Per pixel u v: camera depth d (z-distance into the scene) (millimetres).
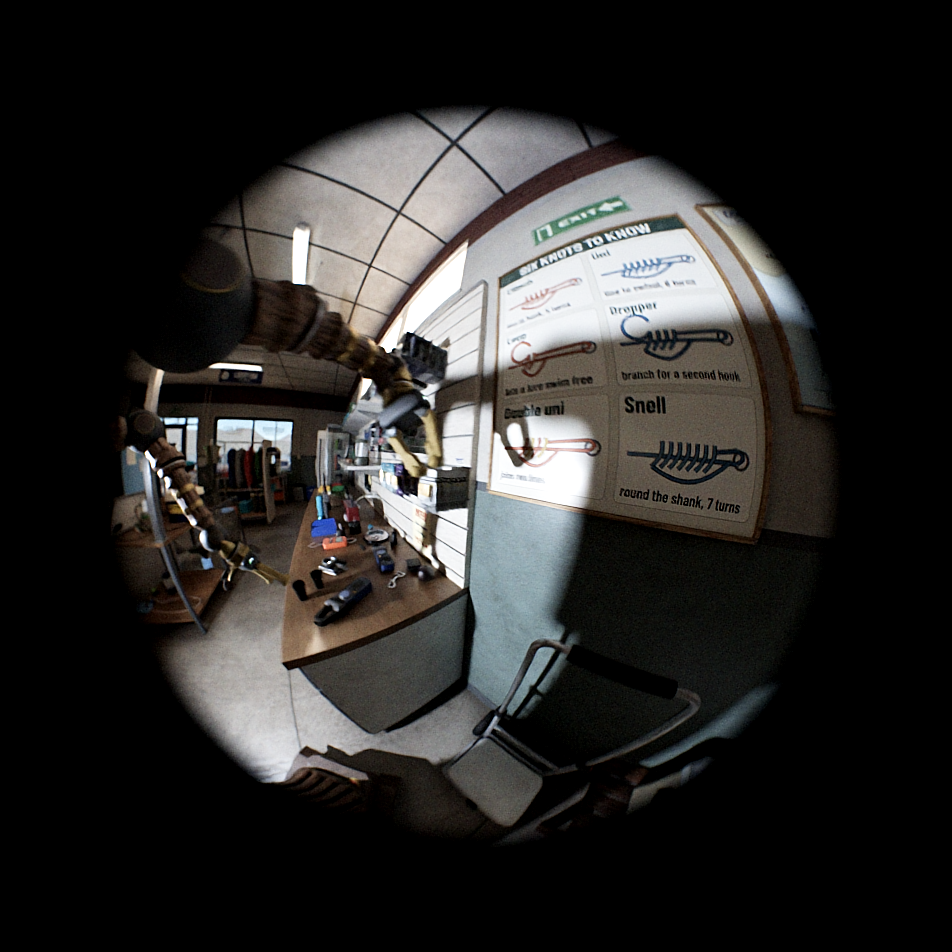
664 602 186
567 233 223
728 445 120
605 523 292
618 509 269
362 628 323
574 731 210
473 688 585
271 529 1867
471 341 503
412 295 1090
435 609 473
